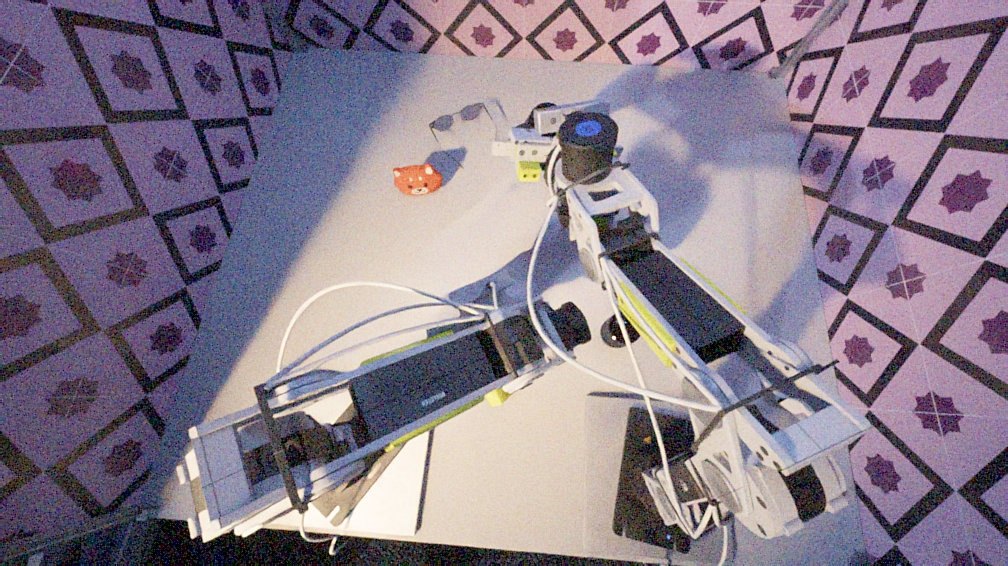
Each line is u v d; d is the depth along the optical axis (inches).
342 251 29.27
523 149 18.24
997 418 17.14
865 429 8.37
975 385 18.06
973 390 18.13
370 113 33.29
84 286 20.24
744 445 10.38
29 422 18.37
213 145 27.60
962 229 19.08
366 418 10.21
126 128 21.74
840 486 9.81
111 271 21.49
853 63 26.59
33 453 18.61
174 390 25.89
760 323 27.36
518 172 18.91
